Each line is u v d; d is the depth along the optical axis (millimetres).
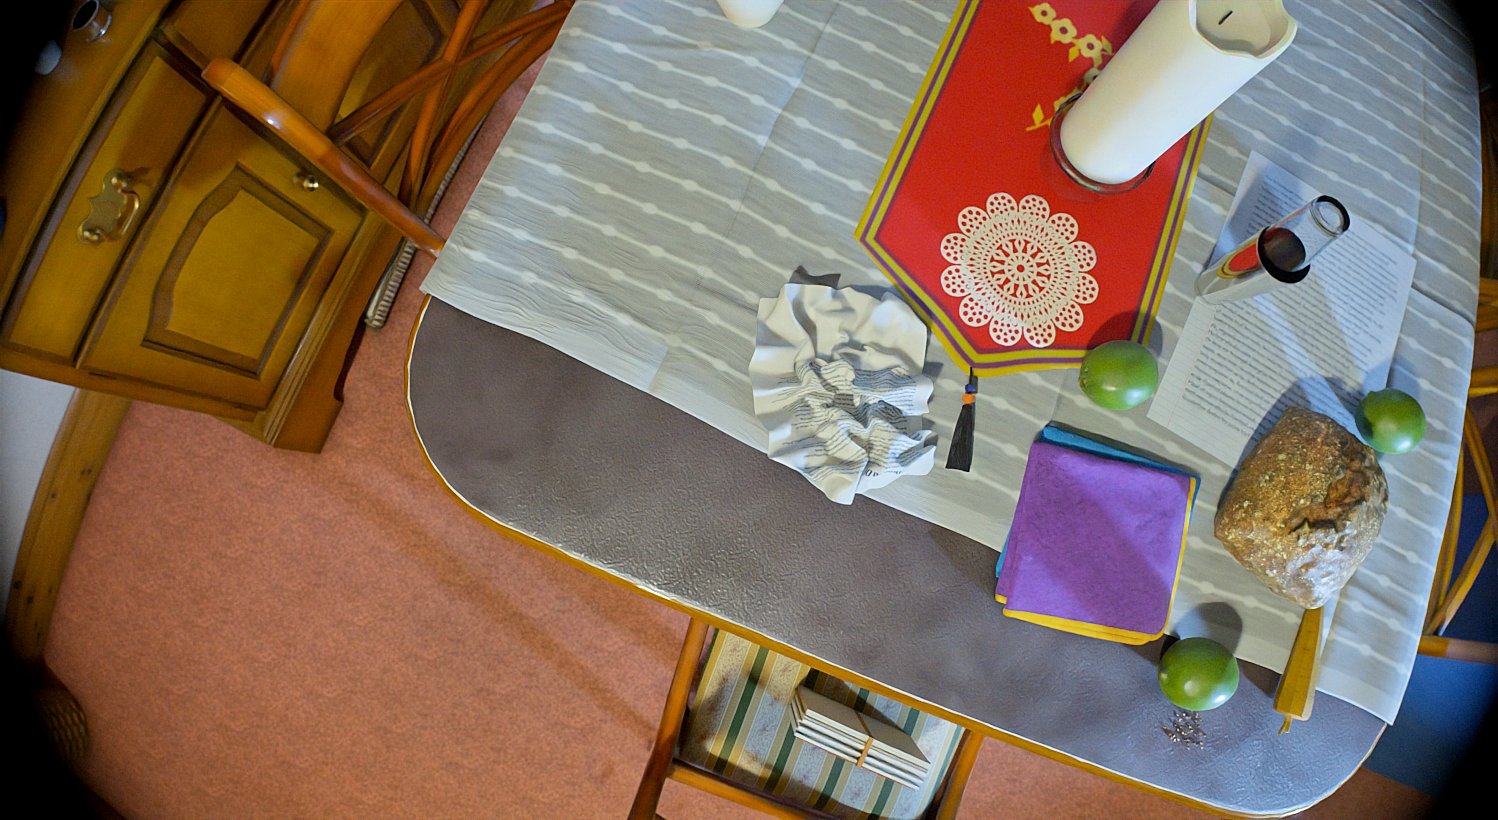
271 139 957
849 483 587
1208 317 655
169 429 1351
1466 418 822
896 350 637
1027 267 655
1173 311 655
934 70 688
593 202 653
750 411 625
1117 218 668
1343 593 615
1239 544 580
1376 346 658
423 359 624
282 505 1336
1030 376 639
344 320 1271
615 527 605
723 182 661
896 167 668
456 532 1341
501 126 1486
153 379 901
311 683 1281
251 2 809
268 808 1234
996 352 641
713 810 1272
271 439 1194
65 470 1232
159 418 1354
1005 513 617
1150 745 588
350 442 1362
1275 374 648
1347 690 597
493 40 830
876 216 659
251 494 1337
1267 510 565
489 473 609
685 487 613
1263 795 582
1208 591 611
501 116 1490
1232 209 676
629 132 666
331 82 666
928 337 642
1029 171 673
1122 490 609
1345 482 553
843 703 867
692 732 869
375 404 1377
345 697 1279
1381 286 670
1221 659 548
